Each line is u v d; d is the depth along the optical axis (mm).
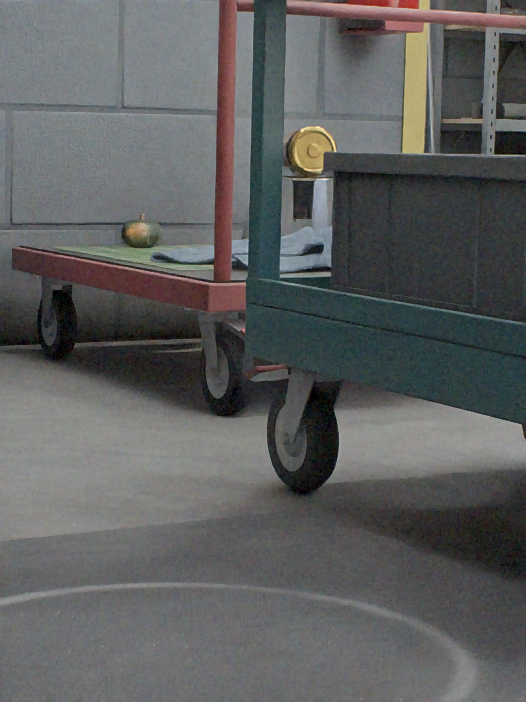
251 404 2651
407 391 1706
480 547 1749
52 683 1268
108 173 3370
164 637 1391
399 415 2579
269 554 1677
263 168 1957
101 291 3393
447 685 1285
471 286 1778
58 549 1677
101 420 2470
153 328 3456
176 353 3252
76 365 3050
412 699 1251
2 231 3282
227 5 2437
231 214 2480
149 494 1968
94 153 3352
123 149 3380
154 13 3377
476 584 1582
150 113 3400
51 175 3315
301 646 1375
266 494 1984
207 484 2033
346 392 2802
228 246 2481
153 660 1329
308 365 1875
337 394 1967
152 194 3420
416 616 1470
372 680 1293
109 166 3370
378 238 1926
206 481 2050
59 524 1806
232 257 2702
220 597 1516
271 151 1959
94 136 3348
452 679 1300
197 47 3430
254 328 1981
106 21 3332
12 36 3246
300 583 1570
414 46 3663
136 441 2307
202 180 3468
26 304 3322
